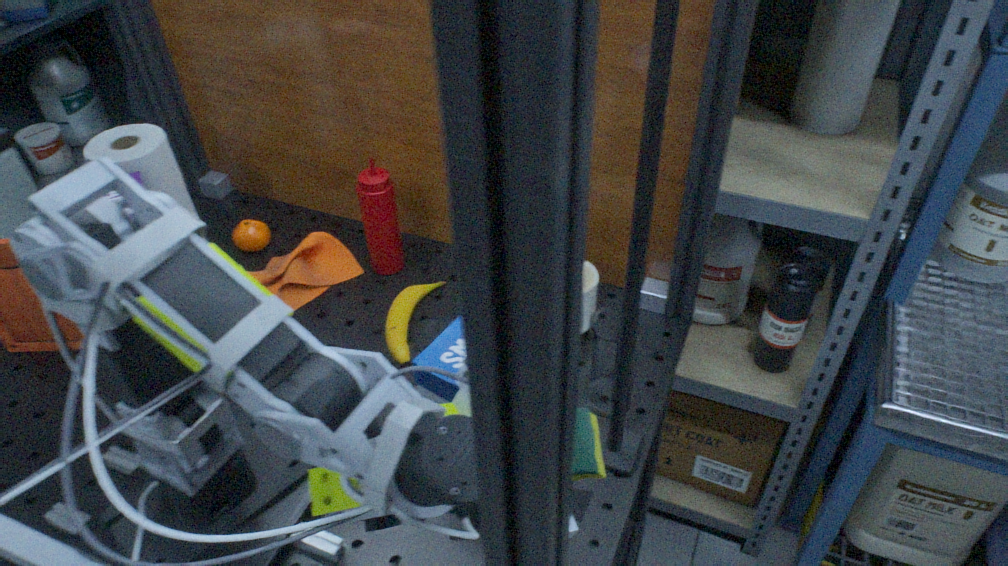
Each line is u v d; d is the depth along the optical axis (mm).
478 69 214
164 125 1268
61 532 851
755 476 1542
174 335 510
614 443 888
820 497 1598
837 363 1190
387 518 557
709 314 1427
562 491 391
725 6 773
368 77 1074
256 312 552
